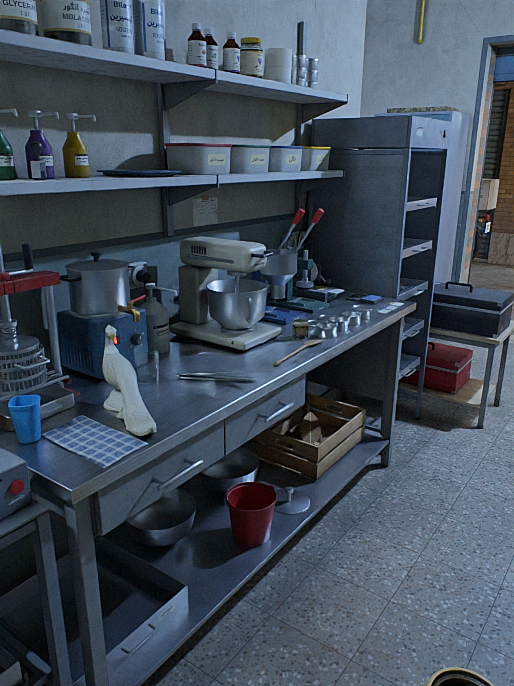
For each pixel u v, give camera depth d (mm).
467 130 4430
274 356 1859
